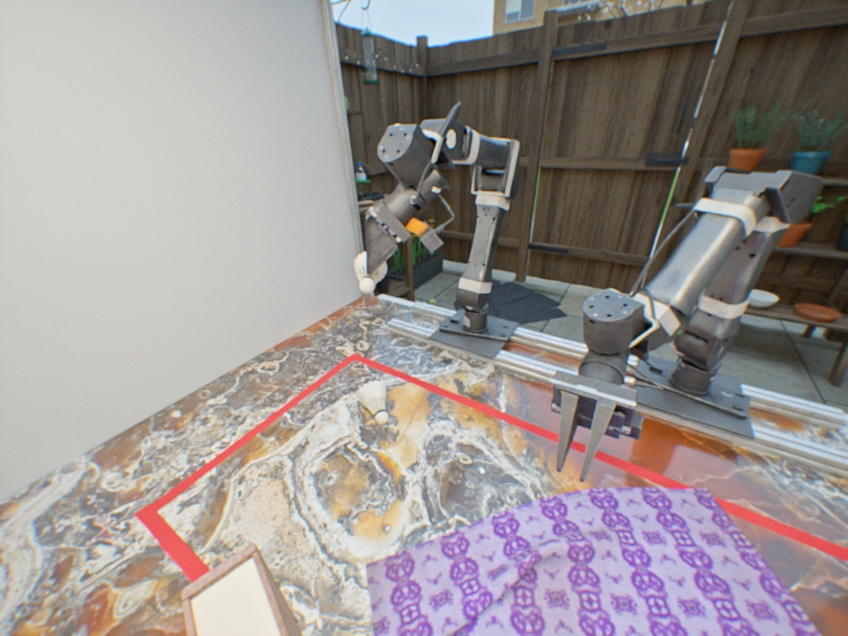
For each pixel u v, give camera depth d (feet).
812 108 5.793
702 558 1.478
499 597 1.339
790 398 2.172
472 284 2.655
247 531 1.646
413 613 1.316
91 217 1.859
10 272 1.662
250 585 1.014
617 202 7.894
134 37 1.831
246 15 2.257
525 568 1.389
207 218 2.356
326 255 3.354
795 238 5.754
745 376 6.005
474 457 1.975
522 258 9.587
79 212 1.815
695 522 1.612
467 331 2.909
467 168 9.466
